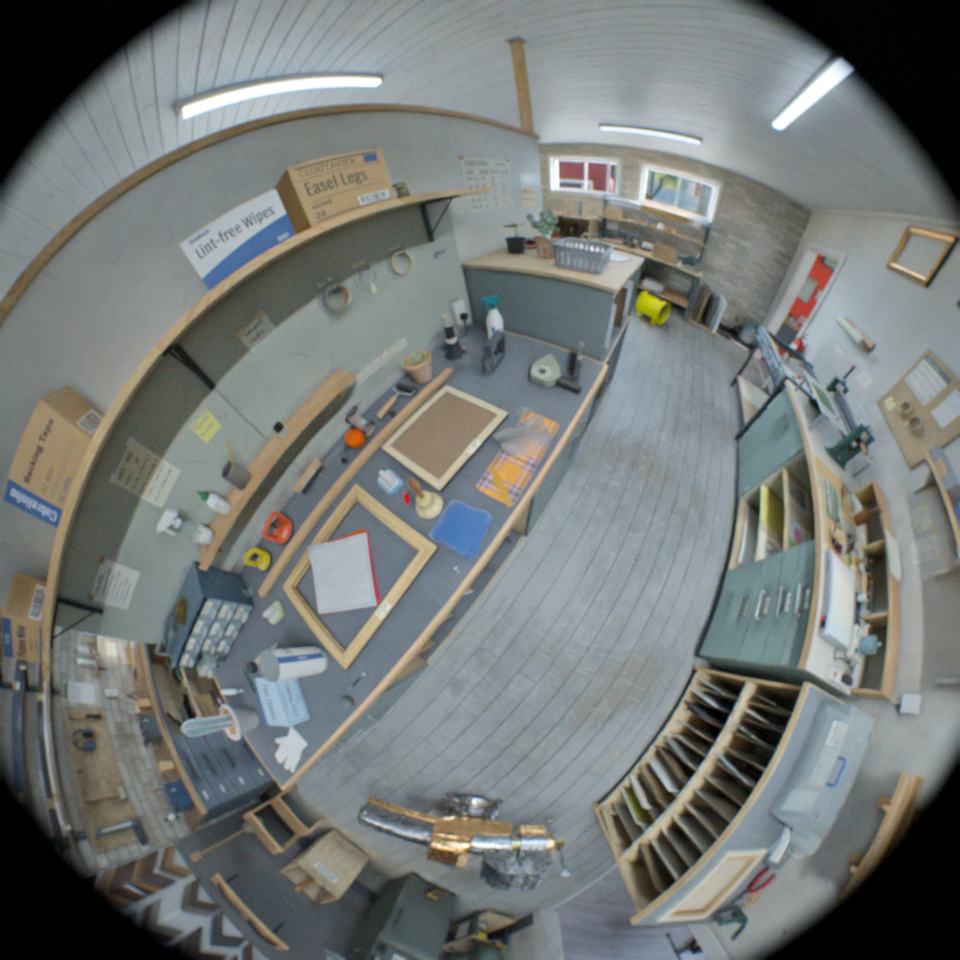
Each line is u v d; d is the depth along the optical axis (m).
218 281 0.213
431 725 1.035
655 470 1.605
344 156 0.193
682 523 1.384
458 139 0.384
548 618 1.293
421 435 0.847
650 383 2.019
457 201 0.639
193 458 0.429
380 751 0.933
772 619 0.494
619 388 2.024
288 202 0.227
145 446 0.275
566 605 1.311
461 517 0.682
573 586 1.357
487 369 0.945
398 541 0.699
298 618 0.609
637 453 1.694
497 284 0.923
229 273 0.221
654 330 2.488
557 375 0.874
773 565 0.647
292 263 0.407
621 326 1.245
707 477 1.490
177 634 0.356
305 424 0.659
